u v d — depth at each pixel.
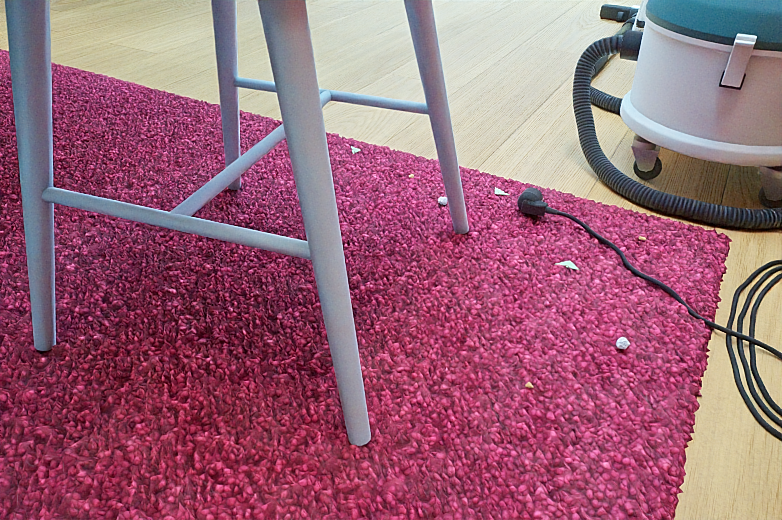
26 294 0.820
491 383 0.704
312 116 0.495
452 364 0.725
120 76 1.577
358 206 1.027
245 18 2.064
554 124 1.362
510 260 0.900
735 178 1.162
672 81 1.018
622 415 0.666
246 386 0.695
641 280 0.866
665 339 0.768
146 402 0.668
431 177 1.120
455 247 0.927
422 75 0.800
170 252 0.908
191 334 0.758
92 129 1.263
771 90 0.944
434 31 0.766
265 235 0.567
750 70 0.936
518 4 2.283
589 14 2.174
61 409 0.667
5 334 0.755
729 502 0.601
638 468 0.610
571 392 0.689
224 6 0.831
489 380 0.706
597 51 1.165
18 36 0.549
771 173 1.026
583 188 1.121
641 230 0.976
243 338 0.762
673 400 0.685
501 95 1.505
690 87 0.996
